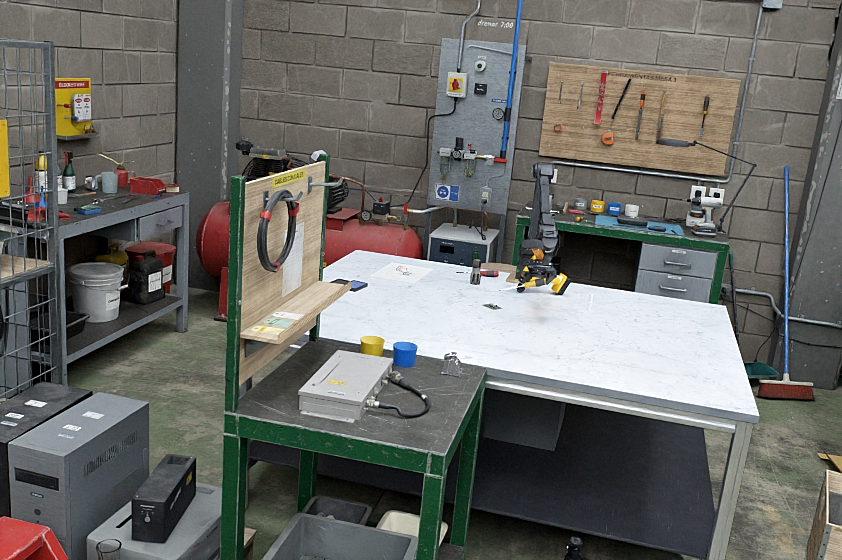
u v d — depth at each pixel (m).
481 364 2.736
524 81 5.257
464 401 2.375
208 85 5.540
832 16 4.764
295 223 2.270
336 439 2.110
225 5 5.381
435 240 5.055
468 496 2.719
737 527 3.387
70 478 2.377
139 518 2.392
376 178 5.639
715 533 2.654
